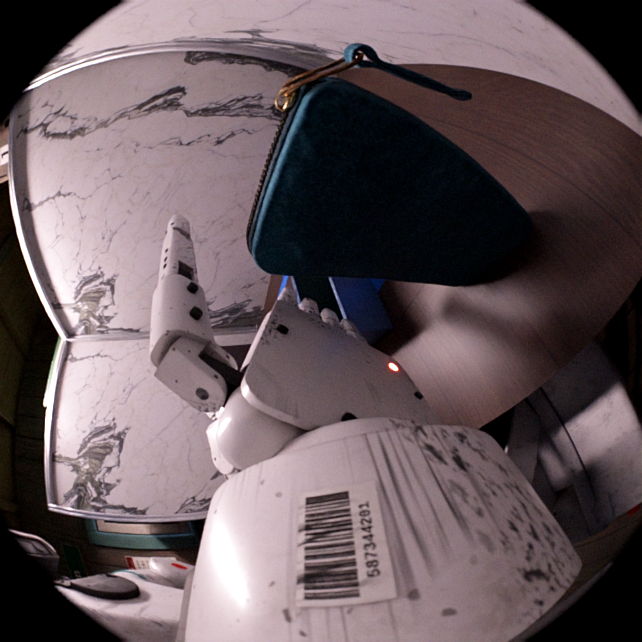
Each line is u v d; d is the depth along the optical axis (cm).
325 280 38.8
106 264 47.6
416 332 25.6
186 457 52.1
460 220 10.7
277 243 9.9
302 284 37.0
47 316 107.3
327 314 19.9
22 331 80.8
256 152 45.1
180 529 76.4
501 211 10.6
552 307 12.6
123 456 43.8
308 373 6.8
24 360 81.4
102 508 30.6
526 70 7.0
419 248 12.5
